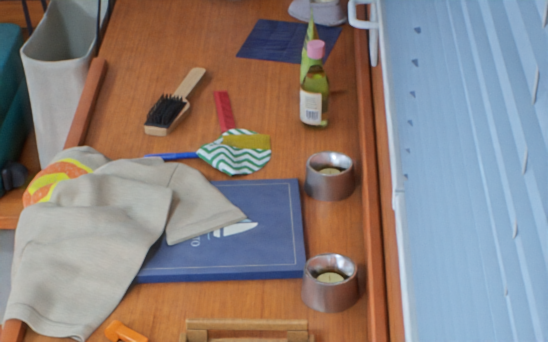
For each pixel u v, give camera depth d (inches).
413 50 32.06
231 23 86.16
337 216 66.19
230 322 56.21
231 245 63.41
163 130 73.47
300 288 61.18
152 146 72.81
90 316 59.59
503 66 17.88
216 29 85.46
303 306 60.01
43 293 60.18
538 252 14.41
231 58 81.75
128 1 89.89
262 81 78.95
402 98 35.72
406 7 34.25
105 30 91.80
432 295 26.68
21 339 58.47
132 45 83.89
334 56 81.49
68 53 99.02
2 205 91.67
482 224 18.64
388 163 55.58
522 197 15.38
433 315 26.14
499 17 17.15
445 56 25.30
